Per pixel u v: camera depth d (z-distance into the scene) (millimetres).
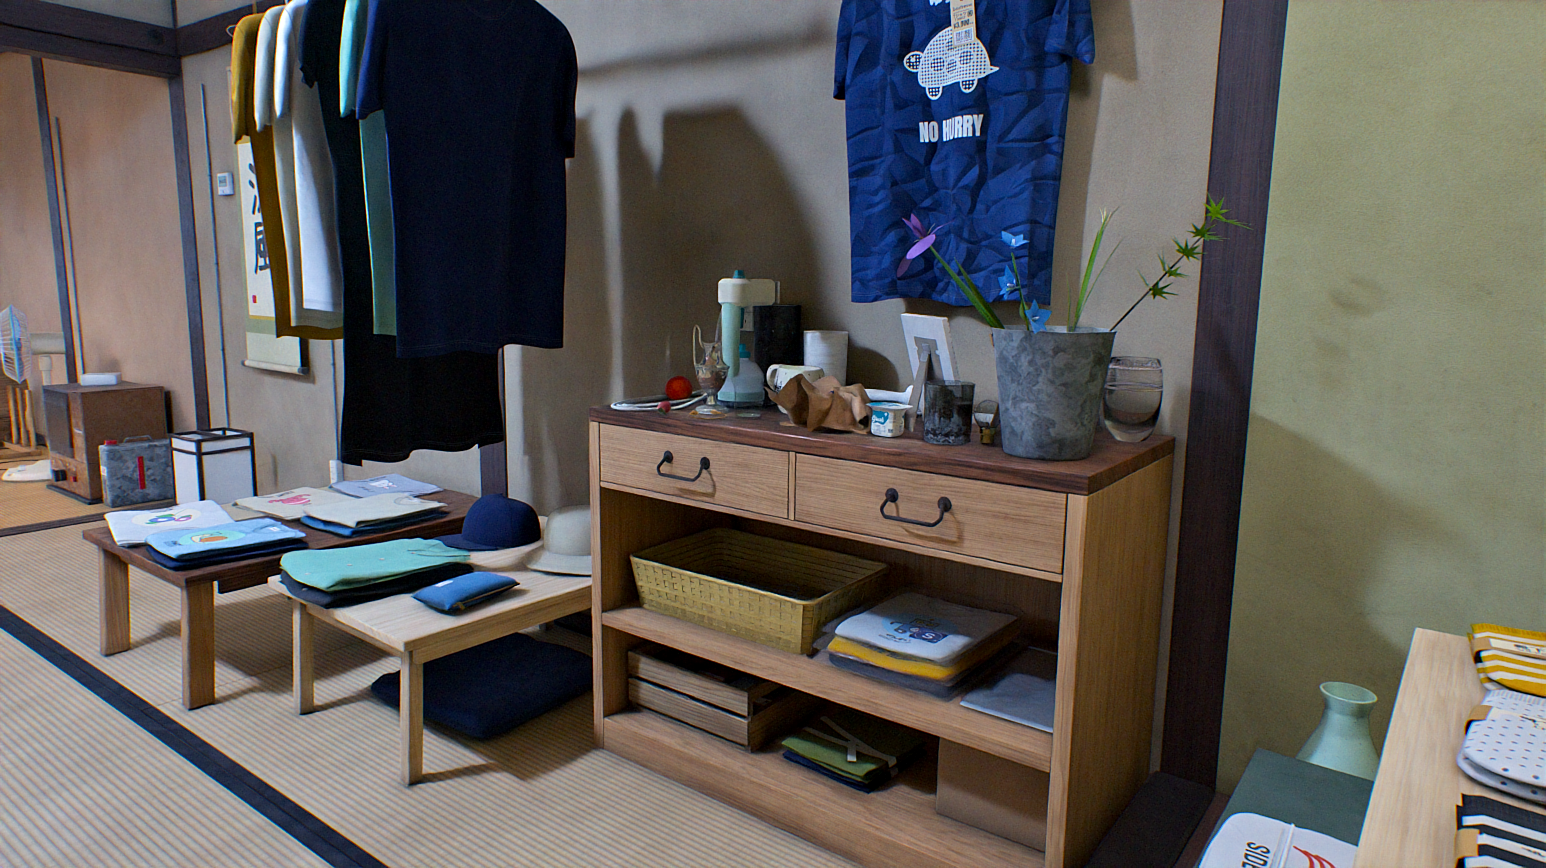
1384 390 1392
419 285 1791
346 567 2018
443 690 2134
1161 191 1605
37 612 2719
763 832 1691
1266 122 1495
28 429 5406
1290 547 1489
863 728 1869
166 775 1857
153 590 2907
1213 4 1527
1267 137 1496
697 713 1888
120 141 4197
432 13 1734
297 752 1947
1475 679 952
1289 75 1421
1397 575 1408
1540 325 1281
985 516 1391
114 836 1662
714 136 2173
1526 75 1264
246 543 2178
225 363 3823
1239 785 1202
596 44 2369
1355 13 1365
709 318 2242
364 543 2367
